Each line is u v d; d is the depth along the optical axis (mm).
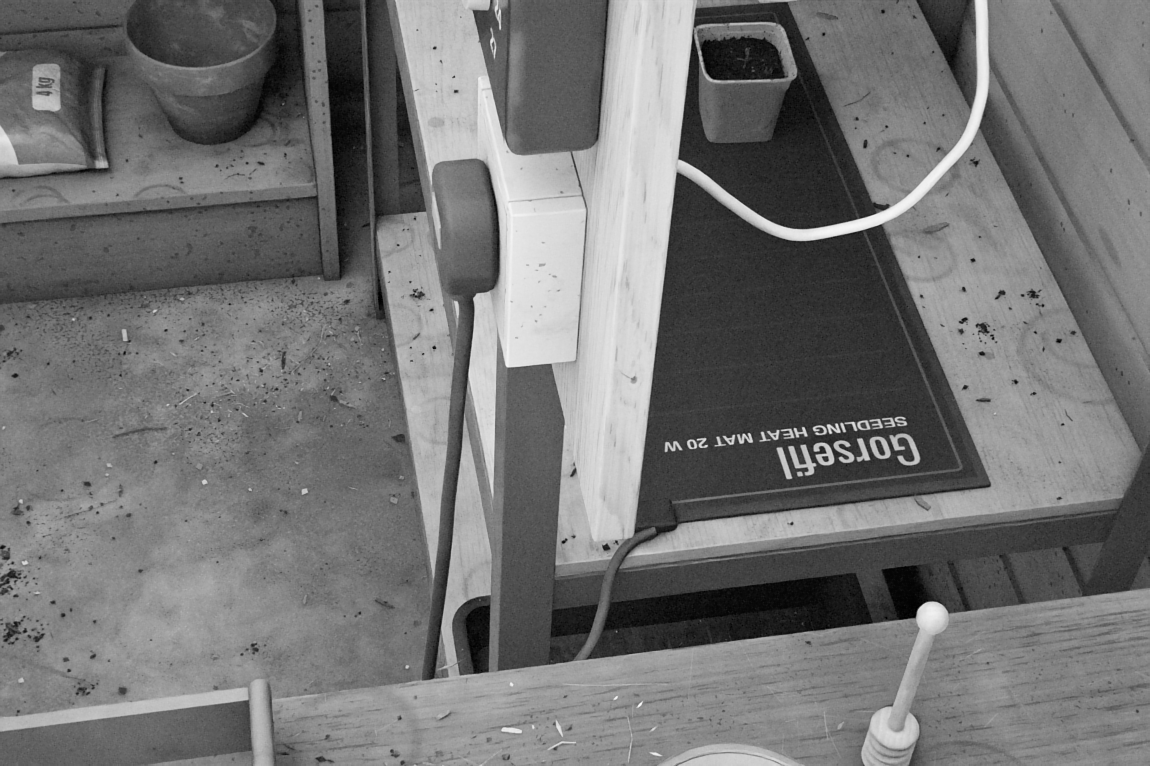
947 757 794
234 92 2077
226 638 1883
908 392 1256
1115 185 1359
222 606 1909
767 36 1419
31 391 2091
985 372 1277
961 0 1592
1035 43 1471
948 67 1502
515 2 623
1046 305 1324
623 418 728
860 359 1274
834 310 1305
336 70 2394
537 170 727
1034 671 825
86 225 2114
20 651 1861
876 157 1423
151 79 2052
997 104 1555
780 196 1382
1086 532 1227
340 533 1979
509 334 757
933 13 1597
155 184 2100
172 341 2153
